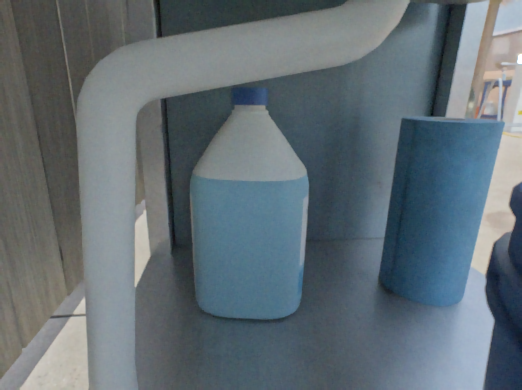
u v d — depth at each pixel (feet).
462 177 1.320
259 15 1.731
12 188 1.571
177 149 1.887
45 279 1.842
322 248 2.063
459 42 1.782
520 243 0.560
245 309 1.353
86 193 0.743
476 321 1.407
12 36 1.600
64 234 2.068
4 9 1.550
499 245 0.663
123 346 0.892
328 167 2.037
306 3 1.742
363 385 1.079
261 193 1.200
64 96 2.099
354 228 2.190
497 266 0.591
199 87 0.732
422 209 1.415
